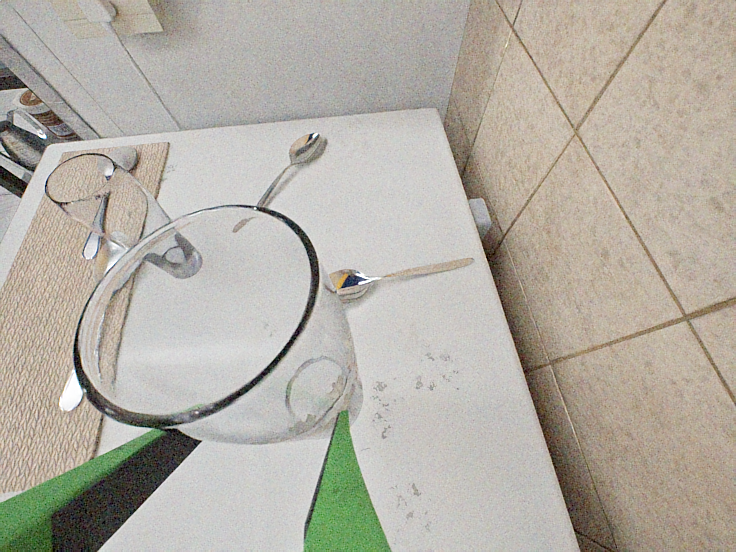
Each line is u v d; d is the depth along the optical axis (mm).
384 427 299
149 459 101
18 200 1560
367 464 285
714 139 190
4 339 336
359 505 76
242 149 468
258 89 591
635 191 249
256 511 270
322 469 92
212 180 441
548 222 368
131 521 267
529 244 414
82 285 365
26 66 502
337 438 109
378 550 63
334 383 112
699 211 204
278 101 618
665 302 235
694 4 192
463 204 418
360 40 537
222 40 511
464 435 295
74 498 77
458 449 290
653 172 232
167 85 563
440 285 365
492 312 350
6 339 336
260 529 264
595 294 306
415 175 442
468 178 603
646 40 225
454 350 331
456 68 596
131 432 298
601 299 299
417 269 366
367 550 63
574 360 349
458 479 280
